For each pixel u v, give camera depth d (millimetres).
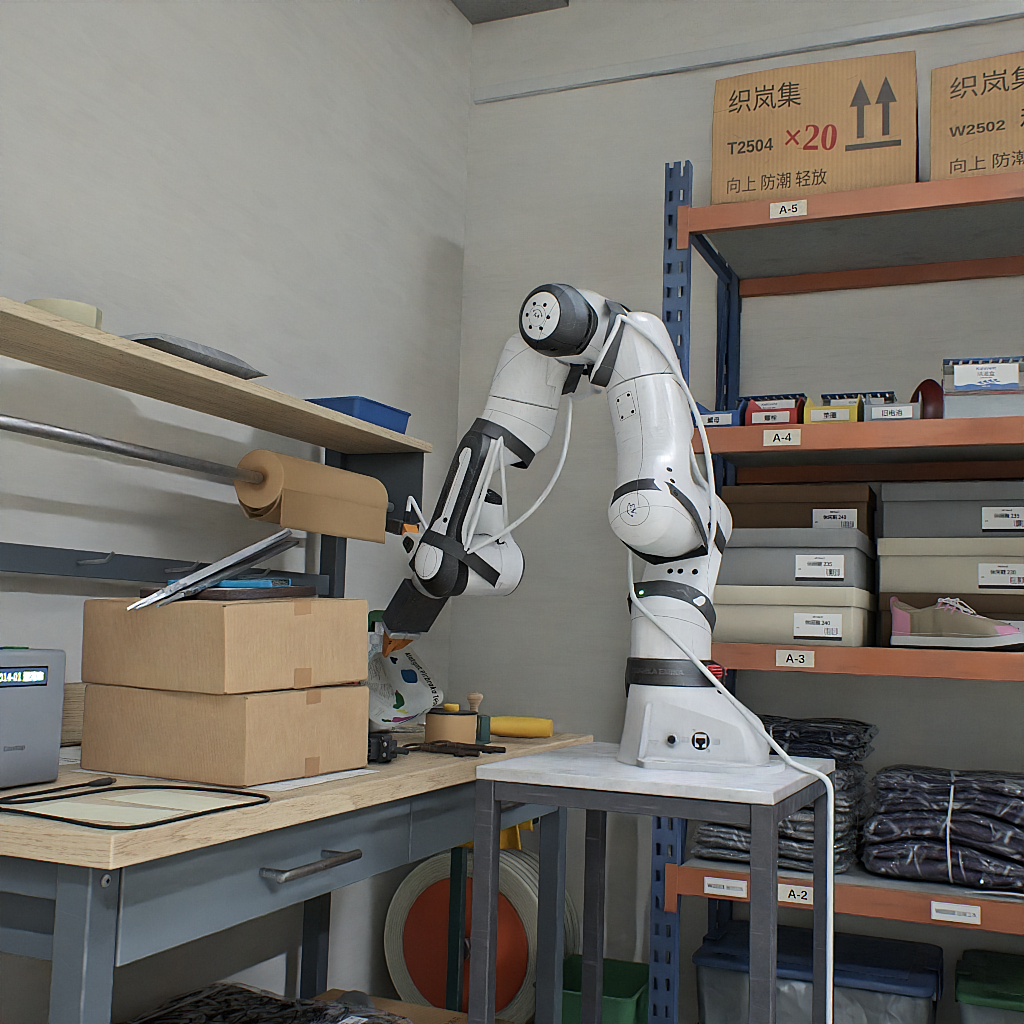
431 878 2646
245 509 2008
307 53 2489
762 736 1541
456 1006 2530
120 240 1963
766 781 1439
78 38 1879
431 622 2007
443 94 3082
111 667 1472
